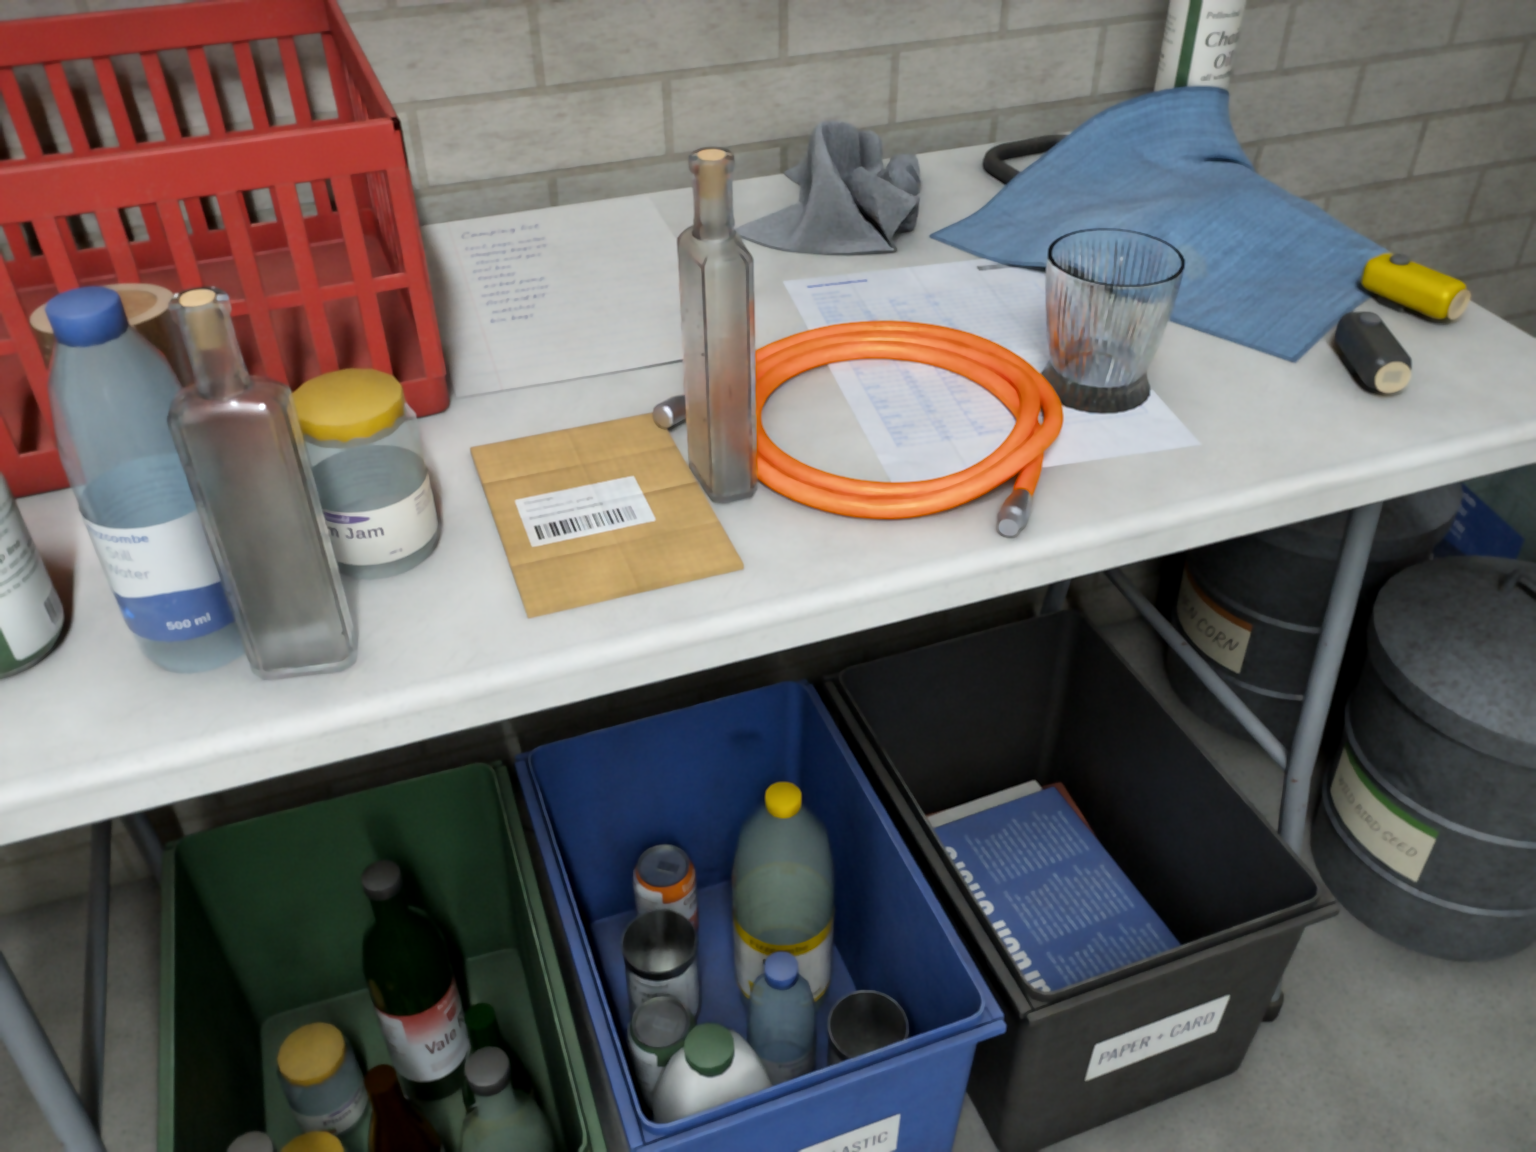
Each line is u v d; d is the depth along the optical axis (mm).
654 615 733
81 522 802
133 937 1454
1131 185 1169
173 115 1001
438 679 695
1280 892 1212
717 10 1168
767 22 1190
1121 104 1203
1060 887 1395
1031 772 1594
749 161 1262
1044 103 1338
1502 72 1525
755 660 1657
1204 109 1209
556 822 1355
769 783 1439
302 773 1508
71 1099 911
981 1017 1064
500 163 1180
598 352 964
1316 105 1459
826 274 1066
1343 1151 1262
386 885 1127
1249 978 1195
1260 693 1622
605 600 743
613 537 783
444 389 893
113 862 1487
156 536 637
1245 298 1028
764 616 743
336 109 1105
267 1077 1319
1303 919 1145
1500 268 1716
